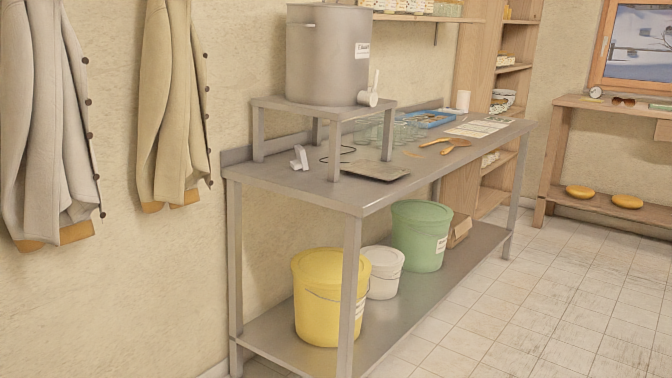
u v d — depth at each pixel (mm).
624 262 3382
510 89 4059
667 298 2964
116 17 1441
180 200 1524
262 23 1899
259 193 2091
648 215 3498
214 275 1982
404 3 2377
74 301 1526
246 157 1963
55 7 1161
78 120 1248
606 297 2938
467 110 3185
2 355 1390
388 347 2058
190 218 1820
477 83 3341
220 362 2113
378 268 2329
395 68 2773
